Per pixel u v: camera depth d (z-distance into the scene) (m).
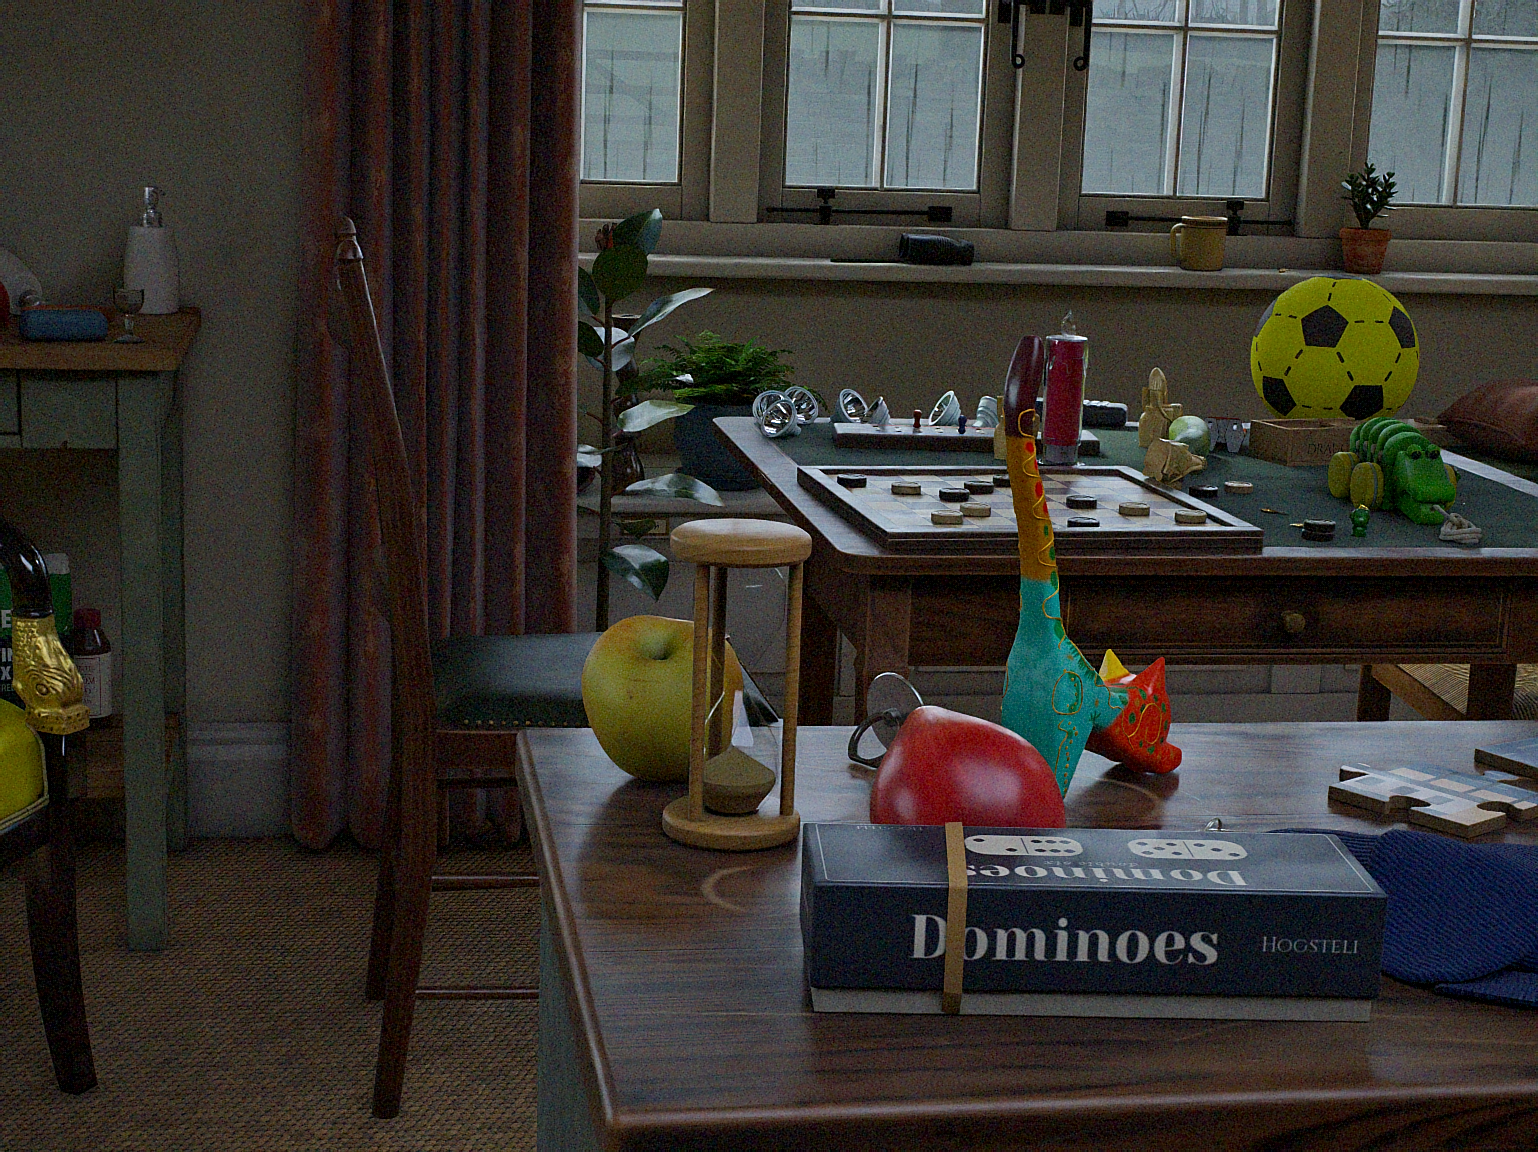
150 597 3.085
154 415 3.040
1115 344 4.617
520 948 3.239
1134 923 0.813
